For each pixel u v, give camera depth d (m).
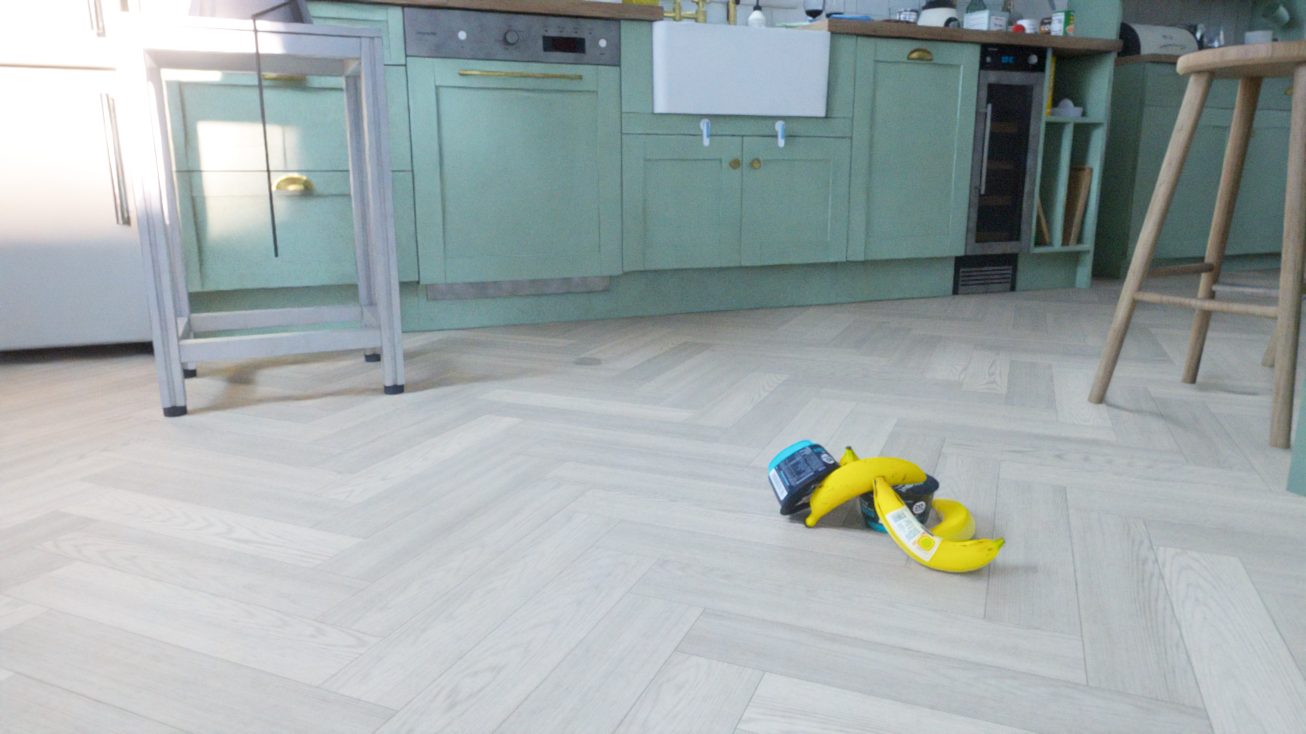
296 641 0.844
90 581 0.969
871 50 2.782
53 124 1.972
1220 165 3.713
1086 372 1.964
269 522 1.132
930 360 2.092
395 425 1.564
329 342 1.707
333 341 1.709
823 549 1.048
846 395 1.767
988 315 2.742
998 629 0.864
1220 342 2.304
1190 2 4.016
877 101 2.837
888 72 2.831
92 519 1.143
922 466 1.341
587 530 1.104
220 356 1.631
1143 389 1.811
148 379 1.915
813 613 0.896
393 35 2.249
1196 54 1.502
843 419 1.596
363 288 2.037
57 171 1.992
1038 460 1.368
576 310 2.640
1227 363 2.053
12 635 0.856
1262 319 2.658
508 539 1.078
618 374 1.954
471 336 2.409
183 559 1.024
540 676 0.785
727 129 2.651
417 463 1.360
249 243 2.229
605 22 2.447
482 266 2.456
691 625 0.873
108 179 2.032
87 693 0.761
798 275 2.907
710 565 1.006
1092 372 1.964
